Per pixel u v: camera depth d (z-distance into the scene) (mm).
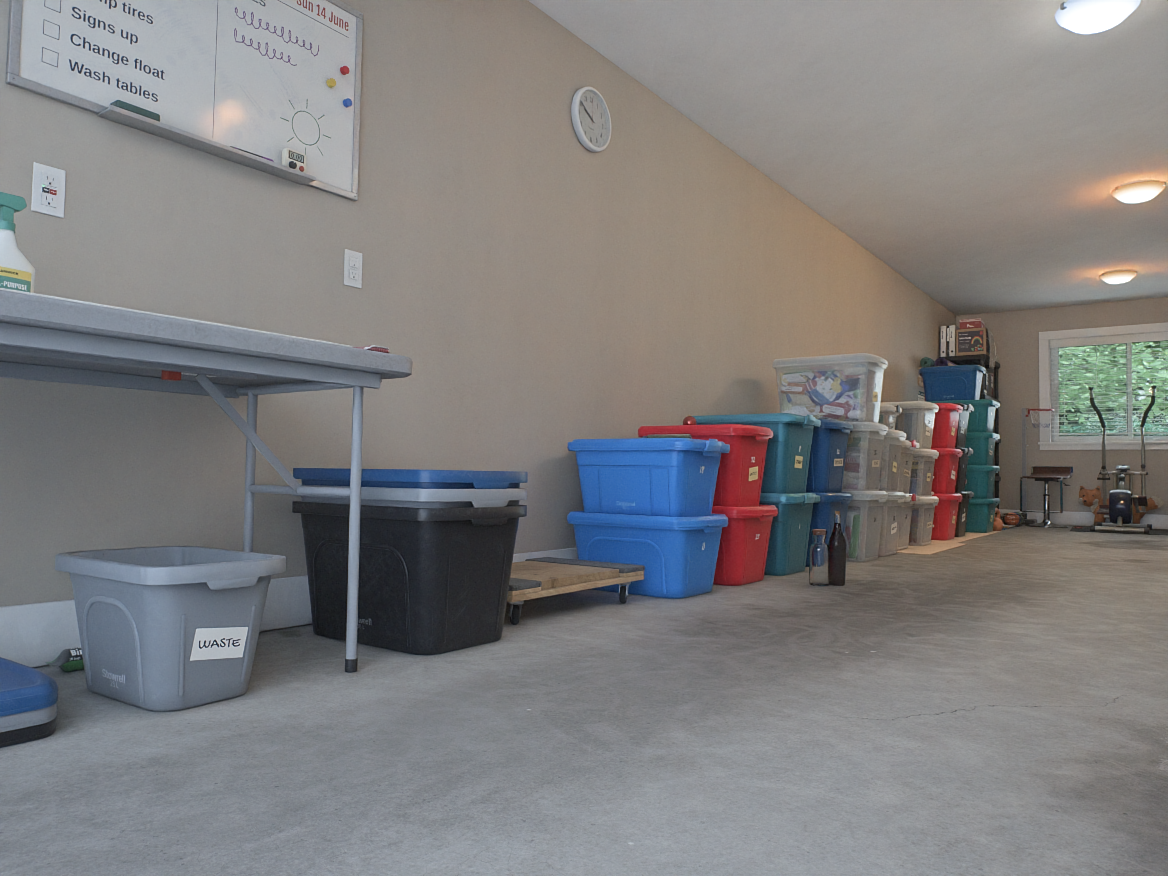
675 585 3205
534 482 3453
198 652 1634
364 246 2748
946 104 4342
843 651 2283
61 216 1998
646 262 4193
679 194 4476
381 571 2206
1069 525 9117
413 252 2923
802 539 4172
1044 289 8482
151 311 2177
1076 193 5644
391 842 1062
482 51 3223
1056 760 1412
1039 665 2143
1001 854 1053
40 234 1965
